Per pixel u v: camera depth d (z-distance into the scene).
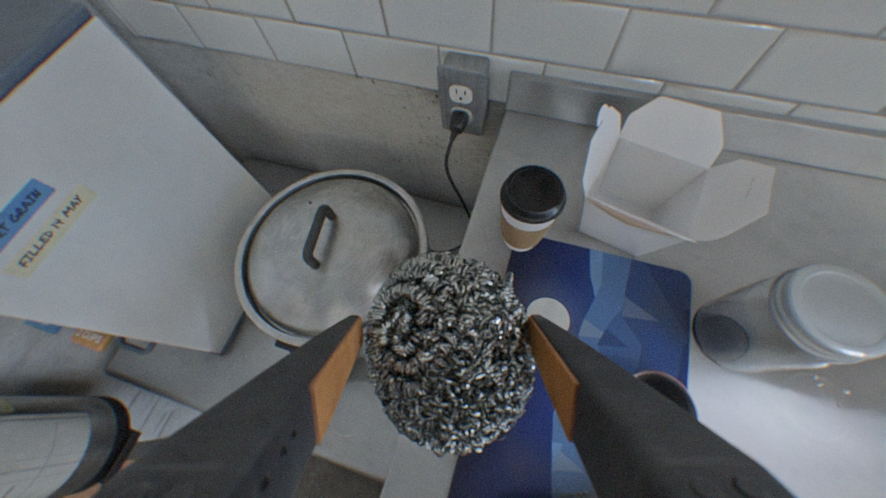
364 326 0.541
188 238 0.577
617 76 0.429
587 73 0.437
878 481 0.311
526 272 0.405
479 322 0.122
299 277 0.531
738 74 0.385
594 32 0.390
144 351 0.633
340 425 0.662
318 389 0.094
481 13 0.409
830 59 0.346
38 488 0.551
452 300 0.128
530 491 0.318
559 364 0.104
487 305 0.127
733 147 0.455
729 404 0.342
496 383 0.128
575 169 0.465
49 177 0.389
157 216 0.518
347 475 1.110
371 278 0.533
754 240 0.410
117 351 0.797
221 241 0.645
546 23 0.397
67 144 0.397
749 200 0.299
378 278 0.536
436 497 0.323
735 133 0.436
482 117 0.506
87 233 0.438
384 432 0.653
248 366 0.716
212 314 0.669
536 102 0.485
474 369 0.118
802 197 0.430
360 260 0.538
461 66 0.453
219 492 0.057
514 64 0.456
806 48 0.344
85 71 0.396
